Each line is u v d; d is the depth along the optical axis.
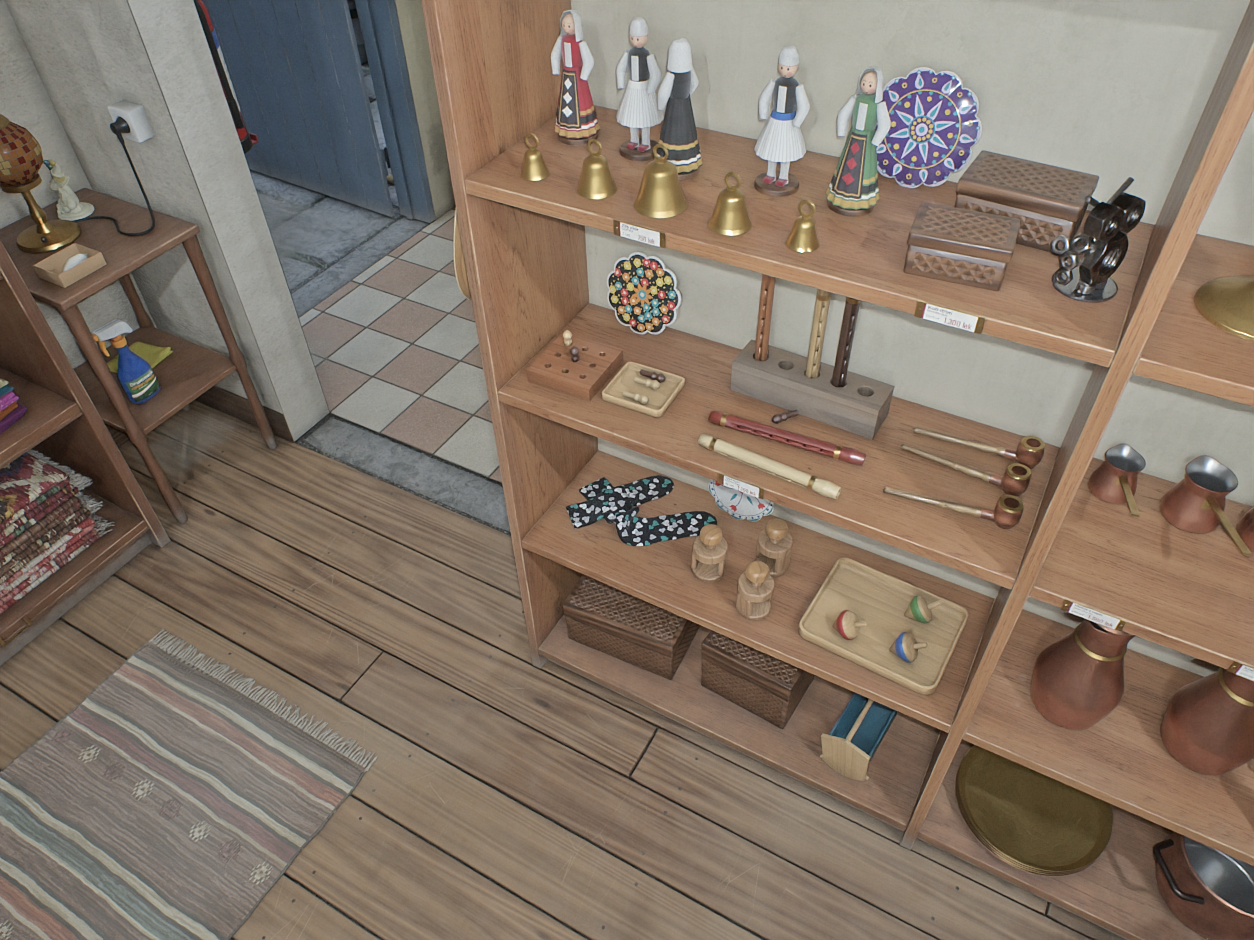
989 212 1.106
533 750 1.967
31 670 2.142
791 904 1.727
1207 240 1.108
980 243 1.011
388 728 2.021
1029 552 1.178
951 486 1.349
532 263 1.495
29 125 2.183
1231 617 1.171
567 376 1.515
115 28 1.916
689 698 1.958
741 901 1.733
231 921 1.723
